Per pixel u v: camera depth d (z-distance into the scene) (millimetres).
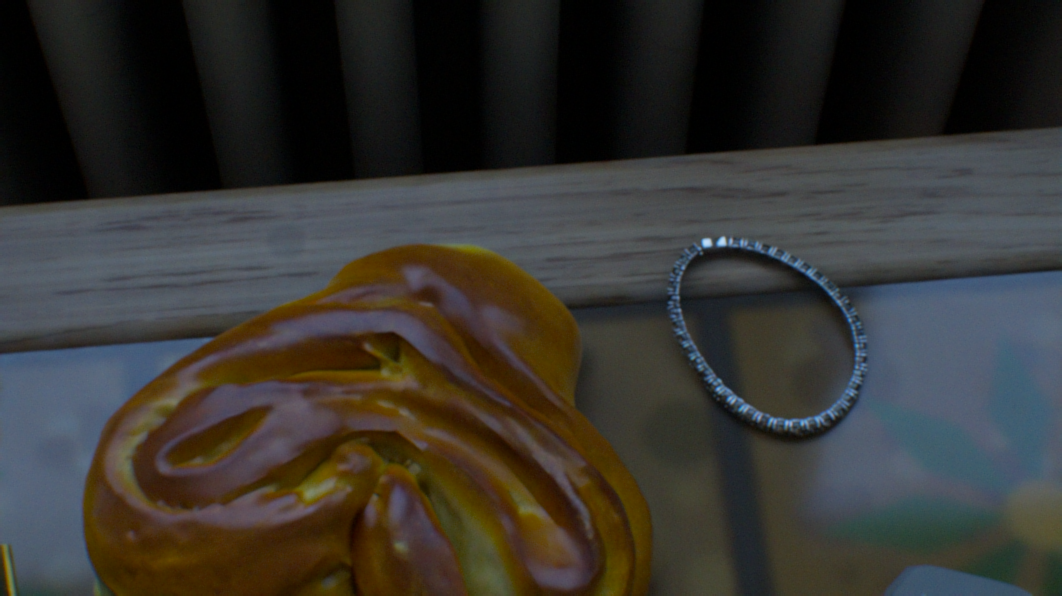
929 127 778
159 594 537
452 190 647
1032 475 600
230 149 750
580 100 1001
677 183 648
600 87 842
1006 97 797
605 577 554
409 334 568
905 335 623
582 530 549
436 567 535
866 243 638
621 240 638
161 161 801
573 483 556
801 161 653
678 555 587
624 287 630
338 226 640
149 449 553
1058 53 749
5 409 609
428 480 555
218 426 553
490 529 546
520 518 549
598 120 862
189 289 628
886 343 621
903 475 600
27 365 616
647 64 730
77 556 586
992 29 808
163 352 619
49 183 839
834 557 587
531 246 637
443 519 555
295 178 815
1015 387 614
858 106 827
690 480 598
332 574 544
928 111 768
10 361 617
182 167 874
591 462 568
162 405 564
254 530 535
